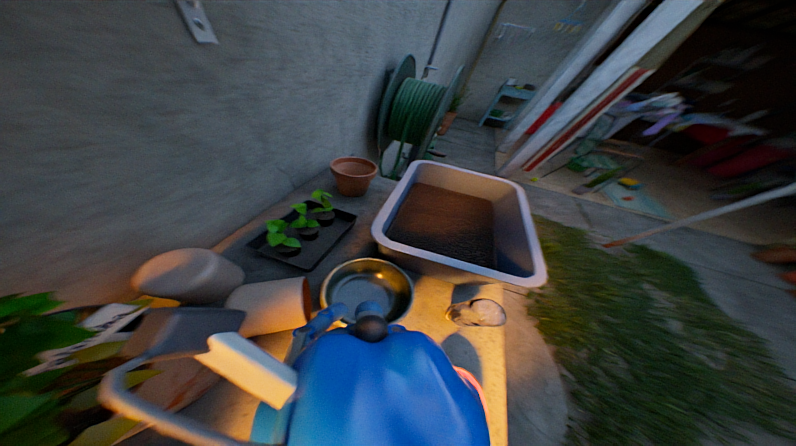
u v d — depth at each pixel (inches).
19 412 2.52
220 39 7.92
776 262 73.28
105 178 6.98
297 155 15.84
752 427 36.03
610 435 31.58
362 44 16.26
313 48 12.14
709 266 68.63
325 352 3.03
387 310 10.88
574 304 48.74
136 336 2.24
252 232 13.71
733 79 130.93
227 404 7.74
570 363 39.14
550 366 38.34
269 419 2.87
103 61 5.78
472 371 9.75
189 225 10.62
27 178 5.61
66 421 4.79
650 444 31.92
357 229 15.37
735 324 52.22
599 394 35.90
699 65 130.33
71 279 7.49
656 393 36.96
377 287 11.76
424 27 26.34
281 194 16.48
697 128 144.20
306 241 13.71
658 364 40.97
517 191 14.71
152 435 6.94
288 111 12.82
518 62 122.05
